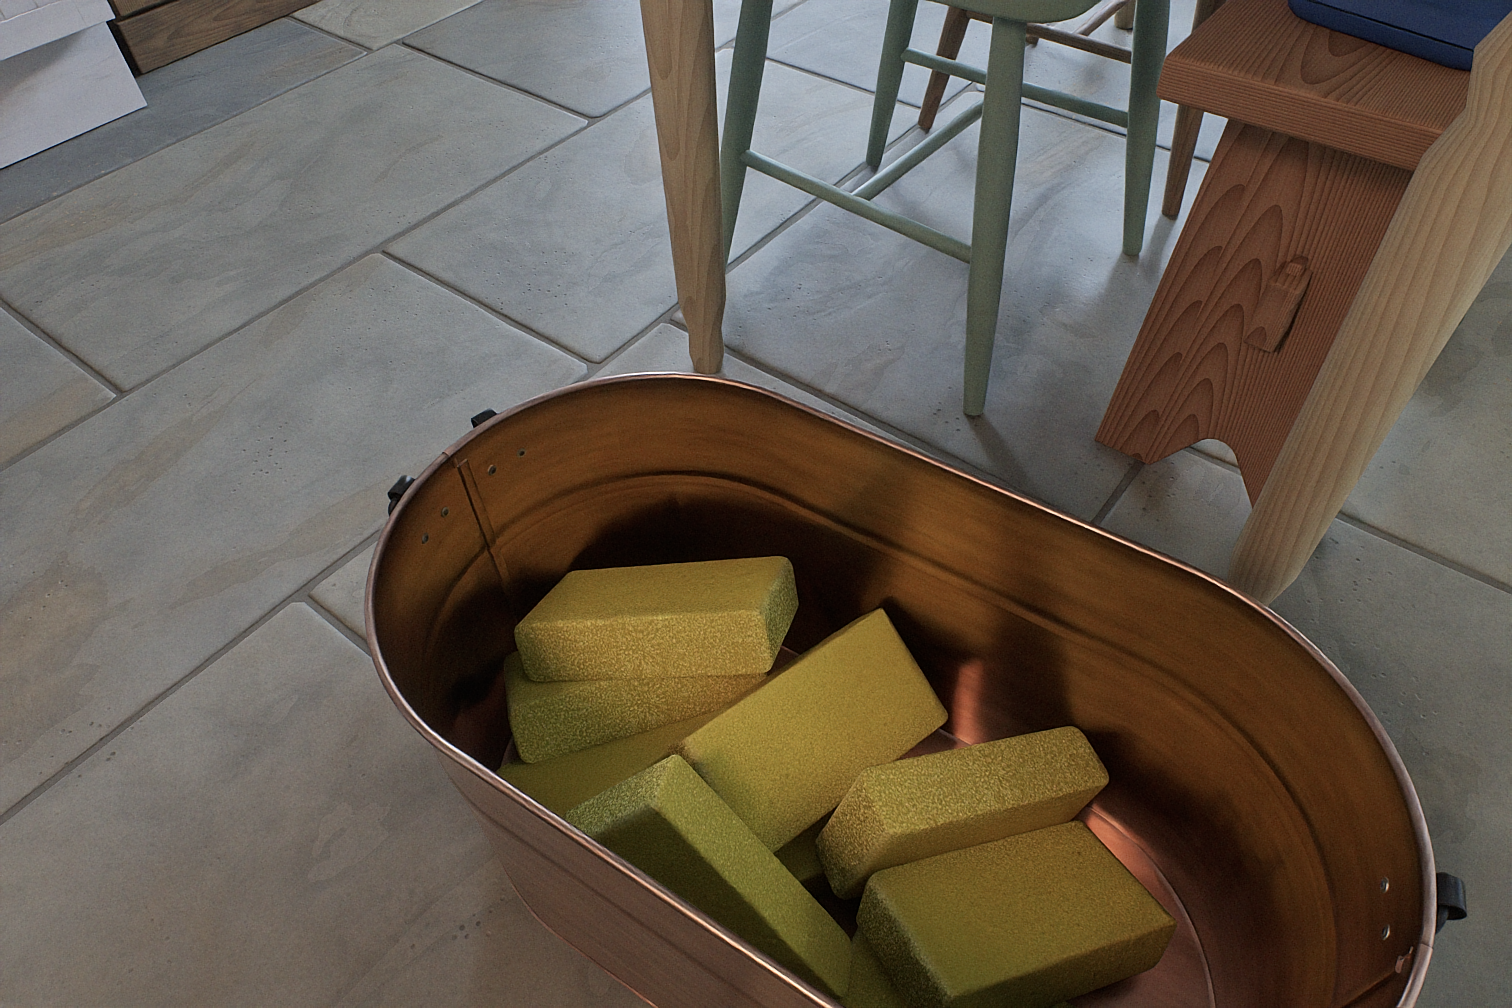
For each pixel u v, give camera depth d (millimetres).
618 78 1690
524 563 807
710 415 754
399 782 860
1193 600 617
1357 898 544
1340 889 565
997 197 967
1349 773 557
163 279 1348
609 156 1525
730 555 872
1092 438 1108
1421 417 1116
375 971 759
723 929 473
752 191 1451
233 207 1460
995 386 1167
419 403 1173
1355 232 802
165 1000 750
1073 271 1307
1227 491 1052
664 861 631
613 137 1562
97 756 884
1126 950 686
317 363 1225
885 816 662
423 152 1548
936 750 865
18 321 1301
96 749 892
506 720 868
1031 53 1711
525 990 748
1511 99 537
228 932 781
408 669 651
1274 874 643
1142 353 996
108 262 1377
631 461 792
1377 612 948
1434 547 998
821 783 734
